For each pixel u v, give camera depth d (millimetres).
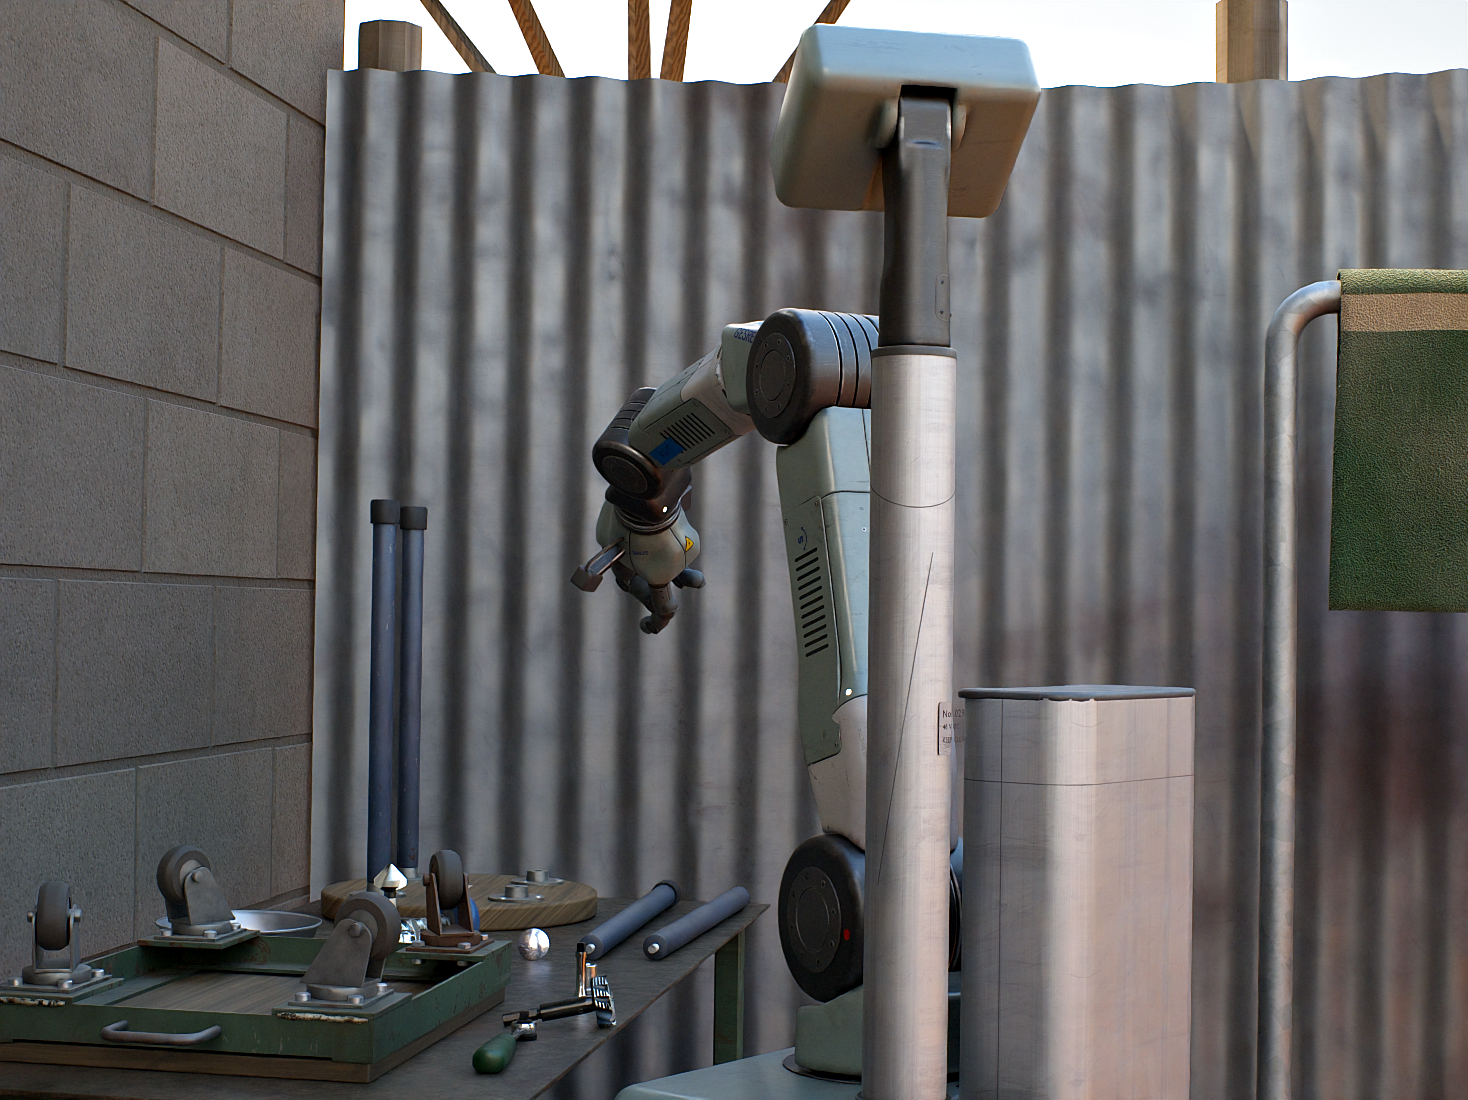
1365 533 2231
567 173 2882
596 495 2850
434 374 2898
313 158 2919
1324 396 2698
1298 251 2723
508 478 2883
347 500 2909
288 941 1926
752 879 2800
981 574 2777
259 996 1801
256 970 1905
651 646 2831
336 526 2921
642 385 2841
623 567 2064
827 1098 1452
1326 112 2707
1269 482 2258
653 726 2830
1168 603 2738
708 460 2824
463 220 2896
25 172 2143
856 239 2816
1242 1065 2696
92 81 2281
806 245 2825
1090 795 1390
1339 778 2688
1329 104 2706
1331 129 2705
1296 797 2704
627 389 2858
